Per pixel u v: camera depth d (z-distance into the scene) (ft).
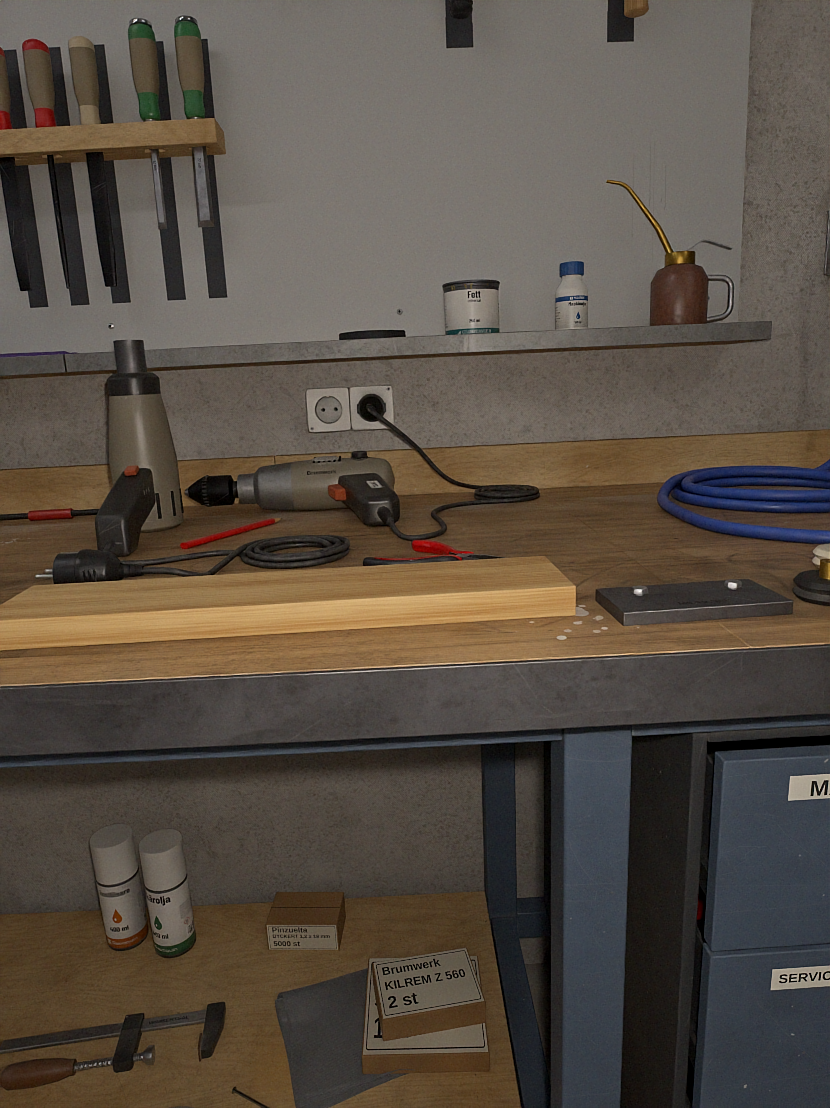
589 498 3.283
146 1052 3.094
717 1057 1.902
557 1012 1.956
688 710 1.454
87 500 3.598
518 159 3.281
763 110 3.343
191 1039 3.238
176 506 2.998
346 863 4.211
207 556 2.460
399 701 1.437
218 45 3.150
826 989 1.859
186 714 1.434
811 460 3.625
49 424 3.606
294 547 2.541
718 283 3.421
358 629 1.657
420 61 3.181
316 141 3.247
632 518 2.781
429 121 3.238
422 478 3.607
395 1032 3.062
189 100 3.074
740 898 1.789
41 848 4.151
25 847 4.147
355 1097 2.936
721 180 3.317
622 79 3.213
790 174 3.409
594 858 1.772
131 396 2.836
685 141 3.277
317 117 3.225
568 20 3.155
